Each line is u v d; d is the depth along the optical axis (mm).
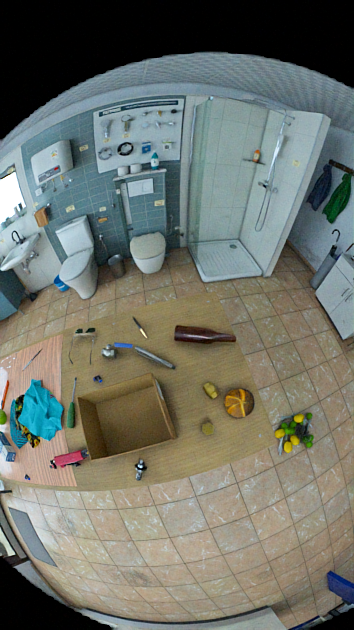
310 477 1180
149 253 1508
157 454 513
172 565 715
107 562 590
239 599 458
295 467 1225
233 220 2096
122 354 652
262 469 1213
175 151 1050
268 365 1623
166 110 553
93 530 763
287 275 2249
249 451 546
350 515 936
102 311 1706
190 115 673
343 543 750
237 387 643
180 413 583
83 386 576
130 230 1627
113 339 675
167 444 532
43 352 604
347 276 1499
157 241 1604
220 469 1196
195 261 2053
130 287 1880
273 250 1794
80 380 584
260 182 1378
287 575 628
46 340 631
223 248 2303
